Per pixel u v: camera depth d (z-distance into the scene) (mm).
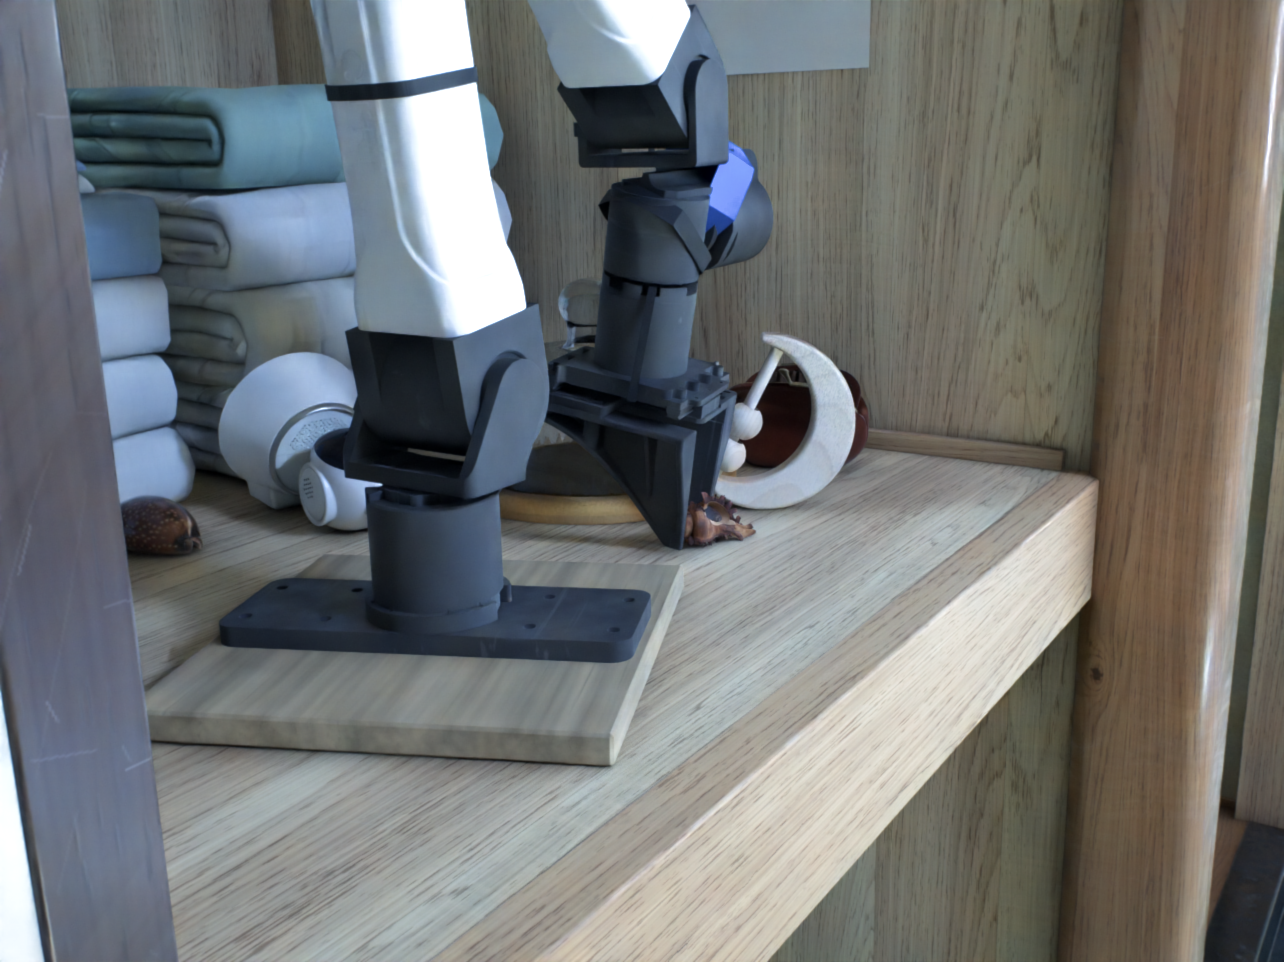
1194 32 822
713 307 1087
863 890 1138
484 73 1163
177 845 463
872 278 1003
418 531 580
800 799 544
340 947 402
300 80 1289
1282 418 1665
